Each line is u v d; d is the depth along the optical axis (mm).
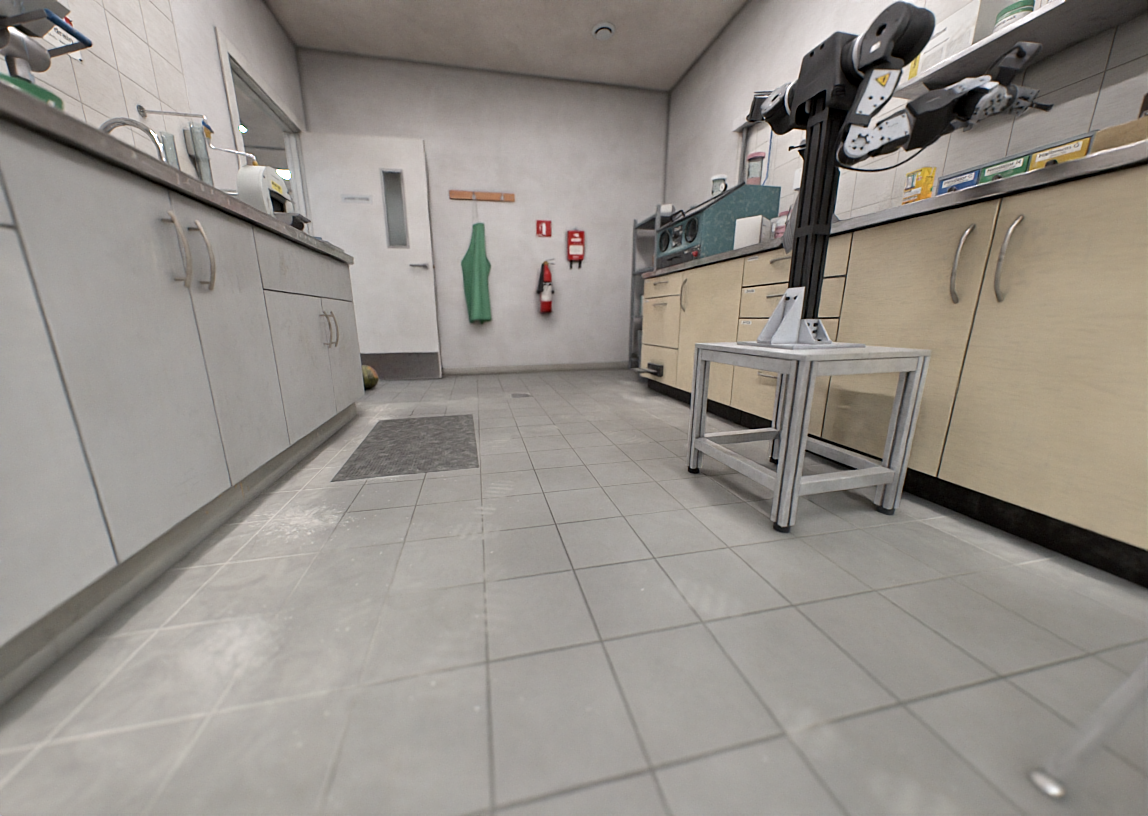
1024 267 891
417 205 3263
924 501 1166
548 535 1001
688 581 823
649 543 962
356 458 1552
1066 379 836
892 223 1164
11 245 562
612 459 1533
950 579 822
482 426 2017
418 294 3419
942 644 660
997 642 663
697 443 1340
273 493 1257
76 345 646
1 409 540
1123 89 1150
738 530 1017
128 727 537
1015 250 904
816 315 1108
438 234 3546
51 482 598
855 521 1057
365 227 3233
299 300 1480
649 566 873
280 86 2756
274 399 1261
